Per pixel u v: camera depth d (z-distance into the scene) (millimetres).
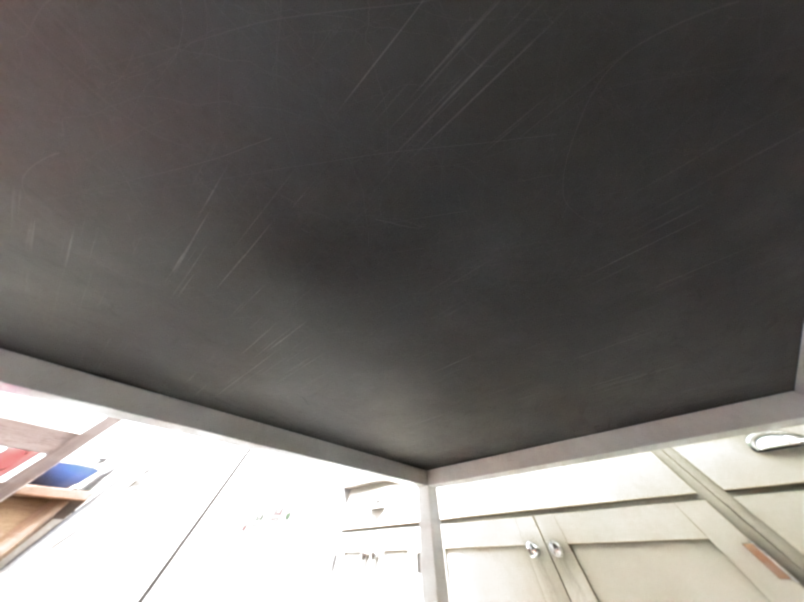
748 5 105
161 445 1185
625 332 251
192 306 228
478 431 436
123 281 208
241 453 1388
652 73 120
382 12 107
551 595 453
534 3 105
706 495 436
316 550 822
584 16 107
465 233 177
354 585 715
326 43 113
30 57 117
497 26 109
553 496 568
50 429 469
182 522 1044
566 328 247
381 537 773
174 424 330
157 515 1012
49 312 234
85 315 237
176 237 180
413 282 208
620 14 107
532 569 500
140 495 1022
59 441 468
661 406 366
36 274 204
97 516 914
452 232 177
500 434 445
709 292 214
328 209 166
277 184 155
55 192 159
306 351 275
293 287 212
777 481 393
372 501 913
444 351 274
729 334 253
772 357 280
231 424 378
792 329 247
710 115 131
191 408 357
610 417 393
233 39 112
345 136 138
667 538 419
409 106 128
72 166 148
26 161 147
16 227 175
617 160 145
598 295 217
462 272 201
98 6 106
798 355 277
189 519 1064
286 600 691
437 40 112
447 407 371
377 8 106
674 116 131
